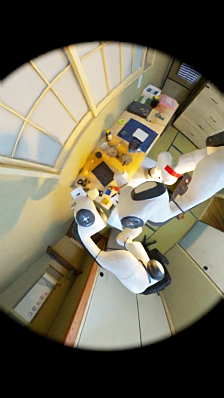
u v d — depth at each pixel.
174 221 1.257
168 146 1.070
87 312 0.321
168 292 0.657
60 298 0.580
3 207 0.212
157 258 0.762
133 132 0.575
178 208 0.187
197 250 0.790
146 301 0.577
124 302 0.516
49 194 0.516
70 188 0.768
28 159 0.257
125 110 0.540
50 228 0.836
